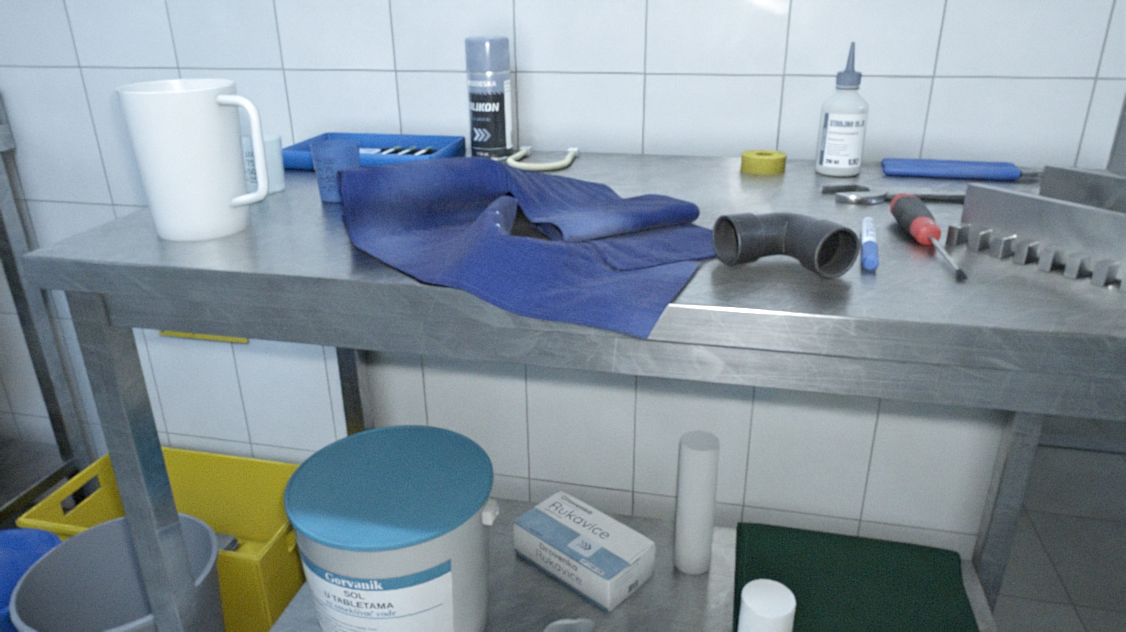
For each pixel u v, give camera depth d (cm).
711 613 122.2
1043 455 199.4
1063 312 63.2
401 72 125.9
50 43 138.5
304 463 115.3
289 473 162.4
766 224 72.9
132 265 77.5
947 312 63.5
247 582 138.7
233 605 141.9
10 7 137.6
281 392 156.6
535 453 148.2
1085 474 191.7
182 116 78.5
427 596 104.5
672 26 114.0
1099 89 104.8
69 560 125.6
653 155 120.8
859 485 135.2
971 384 65.6
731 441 137.7
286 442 161.3
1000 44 105.4
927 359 62.8
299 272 74.4
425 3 120.8
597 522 132.7
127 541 131.4
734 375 70.3
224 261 77.7
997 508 124.6
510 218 80.4
